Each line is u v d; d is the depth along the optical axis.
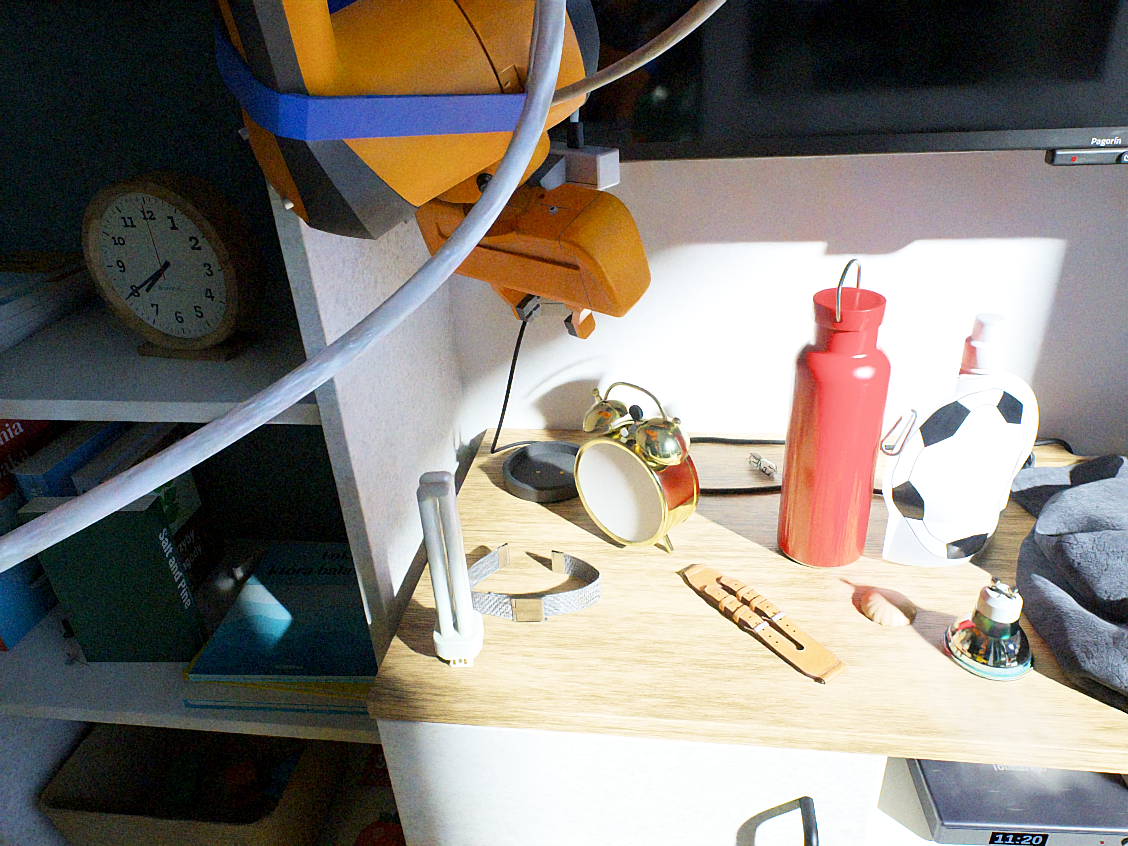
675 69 0.600
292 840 0.952
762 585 0.647
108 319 0.769
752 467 0.805
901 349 0.803
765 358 0.827
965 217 0.734
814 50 0.582
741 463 0.812
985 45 0.566
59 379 0.645
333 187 0.358
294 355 0.663
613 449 0.655
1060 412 0.812
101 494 0.148
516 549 0.706
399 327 0.686
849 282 0.777
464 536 0.728
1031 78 0.572
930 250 0.752
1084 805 0.659
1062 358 0.785
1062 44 0.560
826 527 0.638
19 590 0.884
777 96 0.600
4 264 0.798
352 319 0.588
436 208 0.586
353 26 0.356
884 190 0.732
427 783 0.603
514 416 0.901
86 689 0.815
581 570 0.661
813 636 0.593
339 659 0.791
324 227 0.388
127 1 0.734
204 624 0.847
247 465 0.976
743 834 0.582
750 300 0.799
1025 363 0.793
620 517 0.683
